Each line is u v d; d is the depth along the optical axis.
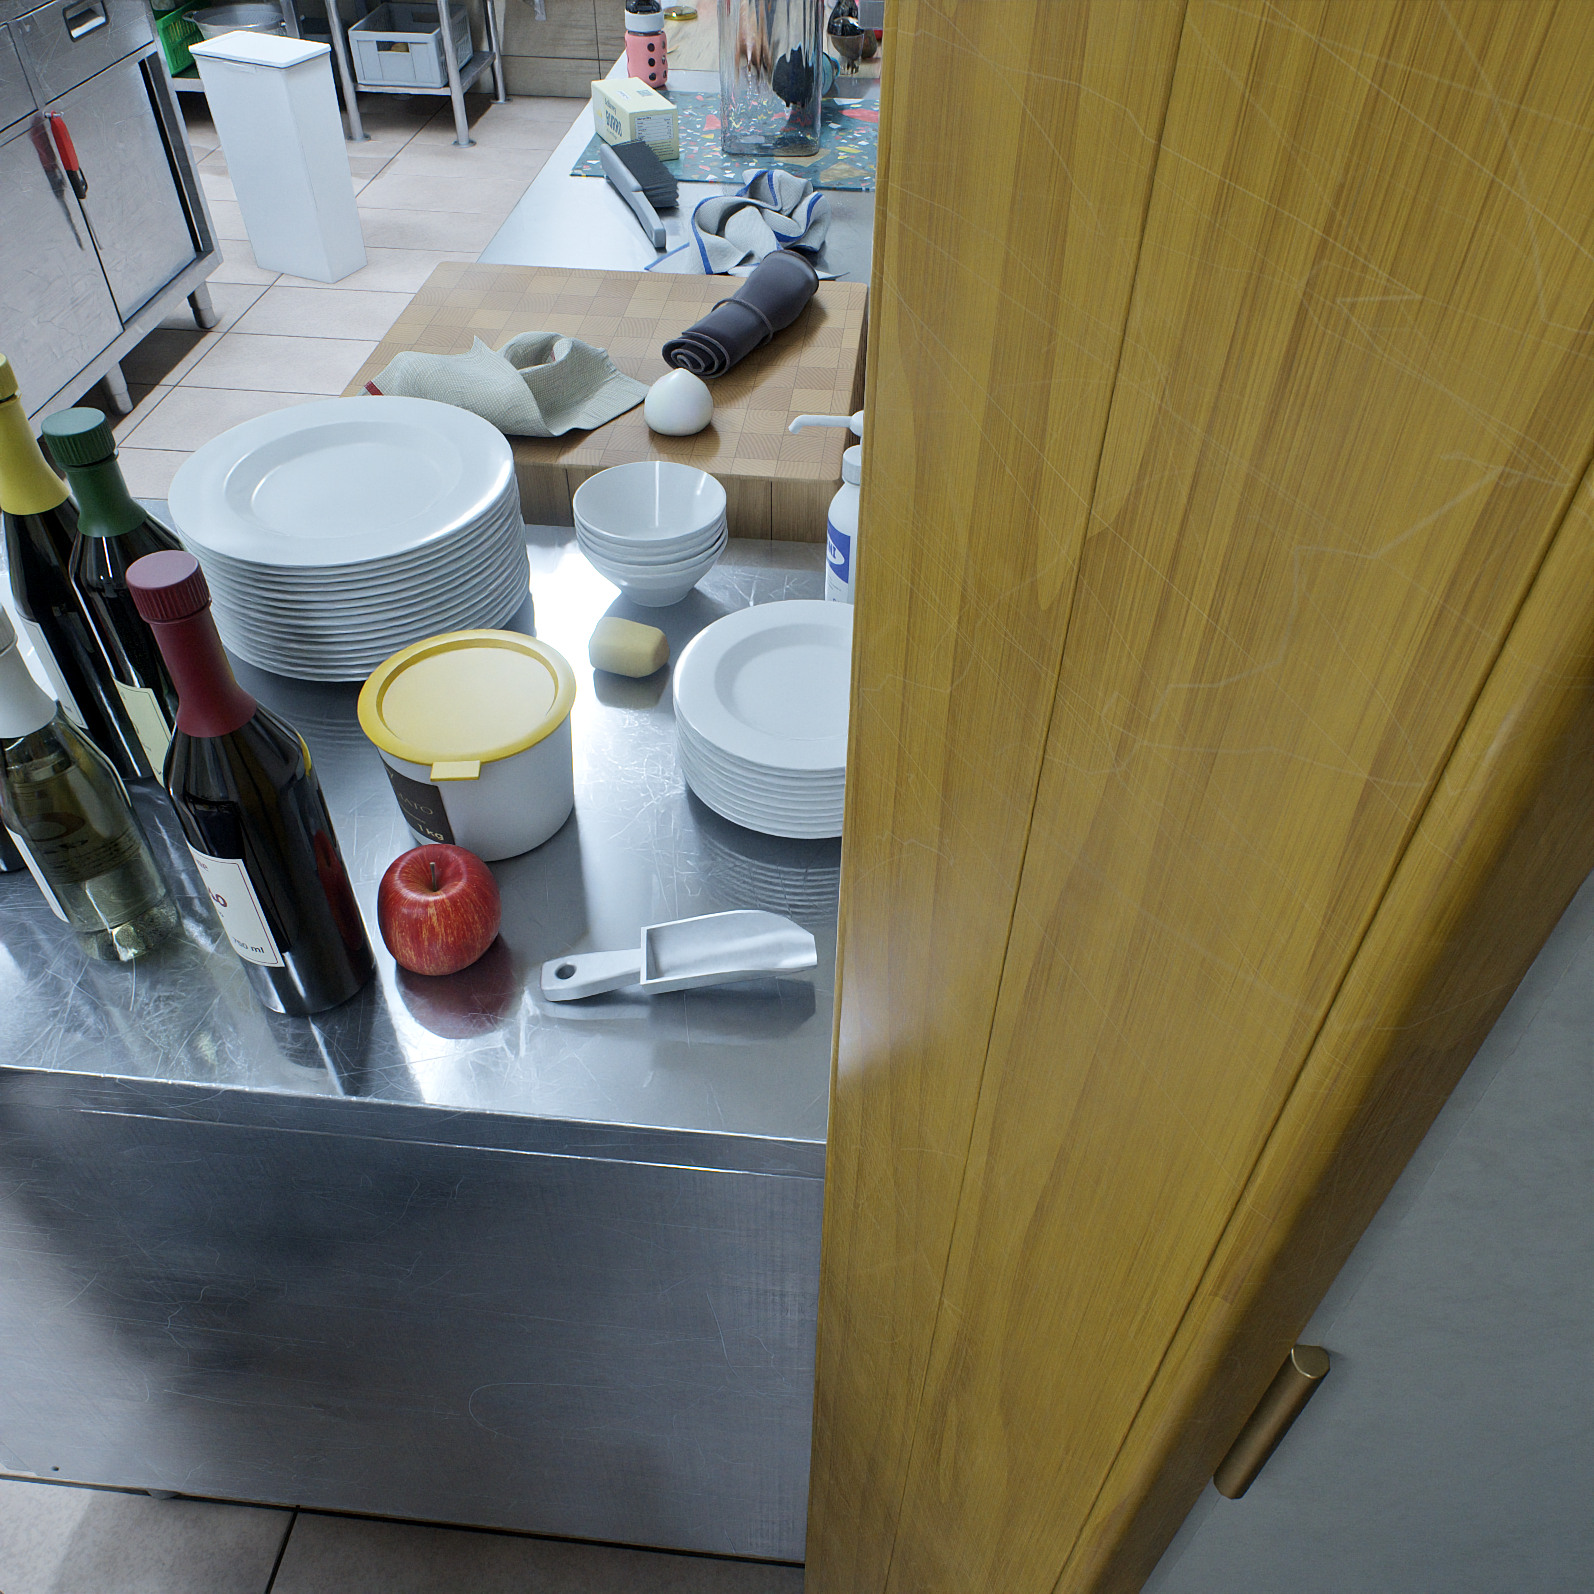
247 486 1.032
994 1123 0.431
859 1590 0.884
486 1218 0.842
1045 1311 0.436
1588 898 0.253
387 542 0.957
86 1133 0.816
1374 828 0.231
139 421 3.141
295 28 4.319
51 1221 0.904
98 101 2.930
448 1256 0.883
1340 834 0.240
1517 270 0.176
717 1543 1.236
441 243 3.962
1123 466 0.268
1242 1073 0.290
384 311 3.607
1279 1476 0.457
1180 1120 0.321
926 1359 0.582
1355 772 0.231
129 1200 0.872
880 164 0.324
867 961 0.503
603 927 0.857
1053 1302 0.428
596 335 1.387
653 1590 1.361
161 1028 0.794
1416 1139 0.296
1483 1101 0.300
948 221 0.303
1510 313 0.179
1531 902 0.234
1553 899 0.238
